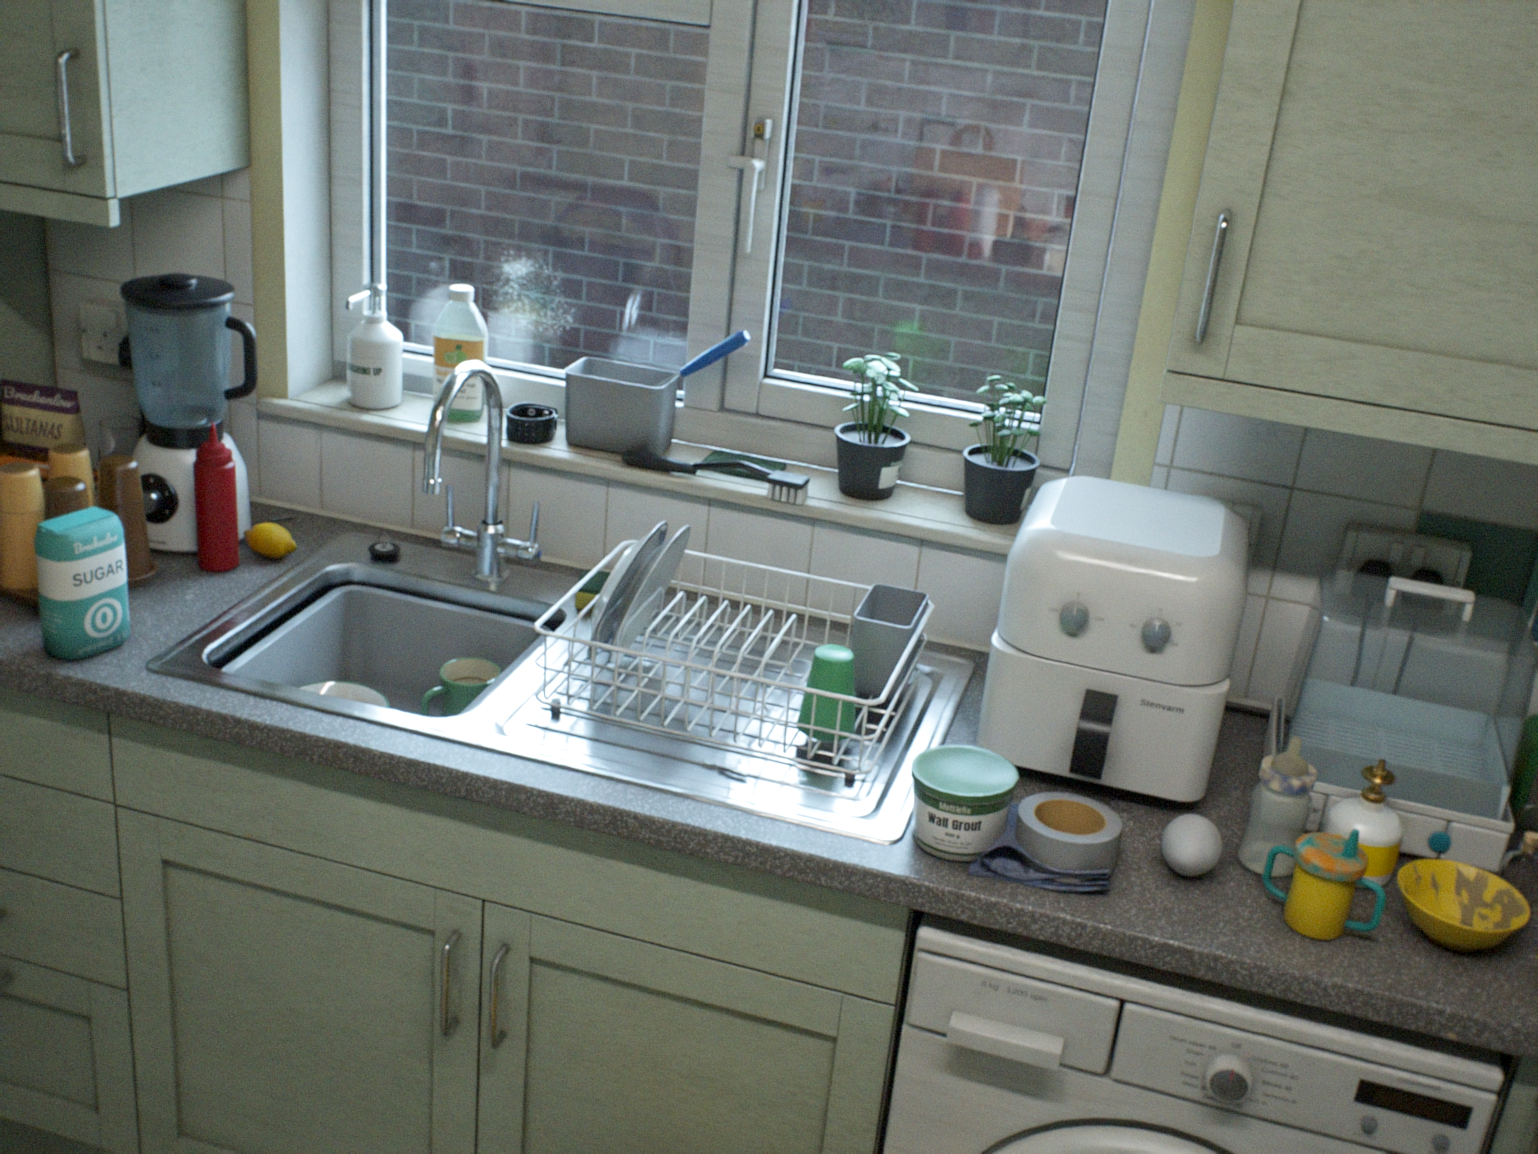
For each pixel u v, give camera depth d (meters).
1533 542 2.035
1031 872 1.768
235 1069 2.193
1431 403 1.712
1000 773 1.801
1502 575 2.060
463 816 1.926
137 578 2.223
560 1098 2.048
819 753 1.992
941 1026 1.809
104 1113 2.284
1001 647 1.909
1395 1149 1.704
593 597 2.275
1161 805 1.944
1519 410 1.690
